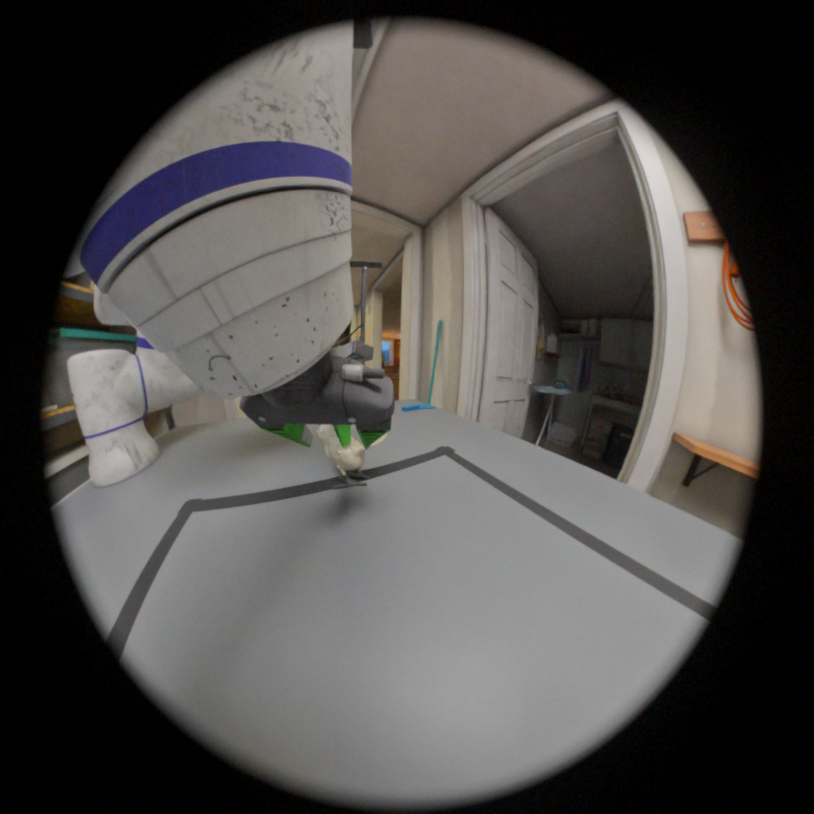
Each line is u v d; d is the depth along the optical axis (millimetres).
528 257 875
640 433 242
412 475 293
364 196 678
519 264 837
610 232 372
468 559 142
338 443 237
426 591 114
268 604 80
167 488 134
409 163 456
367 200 714
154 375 169
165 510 102
